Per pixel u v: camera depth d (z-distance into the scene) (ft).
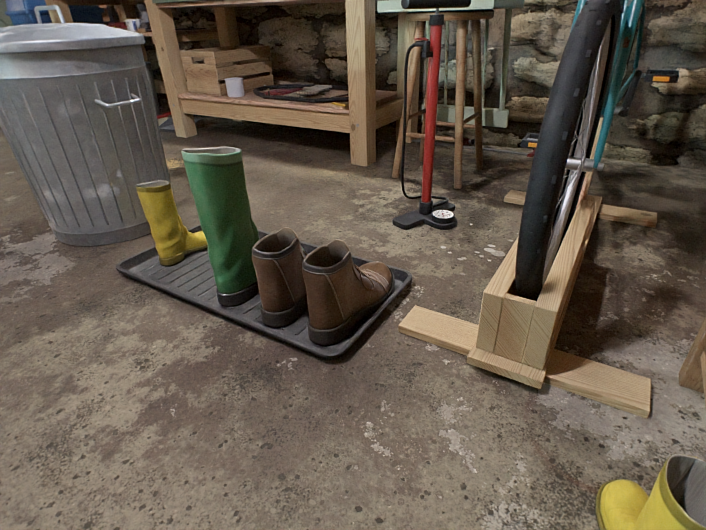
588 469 2.184
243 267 3.401
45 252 4.417
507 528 1.947
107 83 3.919
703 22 5.412
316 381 2.760
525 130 7.117
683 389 2.620
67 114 3.821
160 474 2.225
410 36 6.886
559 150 2.071
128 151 4.267
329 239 4.497
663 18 5.587
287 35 8.554
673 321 3.183
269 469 2.233
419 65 7.276
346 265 2.848
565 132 2.049
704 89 5.691
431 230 4.615
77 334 3.242
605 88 3.299
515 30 6.506
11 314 3.489
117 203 4.374
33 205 5.570
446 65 6.214
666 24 5.588
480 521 1.977
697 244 4.188
